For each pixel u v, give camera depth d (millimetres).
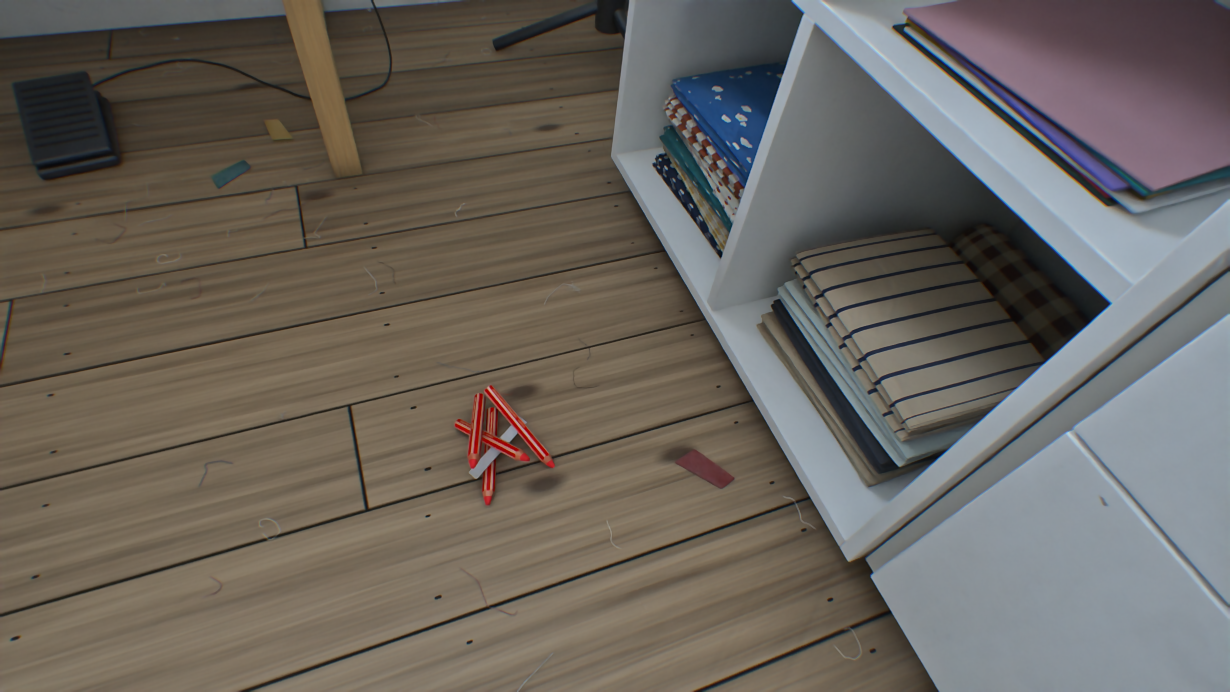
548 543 720
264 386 808
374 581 679
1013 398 445
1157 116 428
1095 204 399
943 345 673
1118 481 396
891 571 622
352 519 717
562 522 736
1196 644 370
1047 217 396
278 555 687
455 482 753
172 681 610
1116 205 400
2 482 708
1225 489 338
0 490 702
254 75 1195
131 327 842
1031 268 818
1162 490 368
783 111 616
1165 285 340
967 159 439
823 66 589
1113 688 427
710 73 919
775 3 923
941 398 635
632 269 985
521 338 888
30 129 975
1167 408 355
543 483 762
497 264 965
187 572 668
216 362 822
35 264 890
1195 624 368
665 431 819
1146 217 396
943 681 588
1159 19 520
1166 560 375
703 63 961
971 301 716
